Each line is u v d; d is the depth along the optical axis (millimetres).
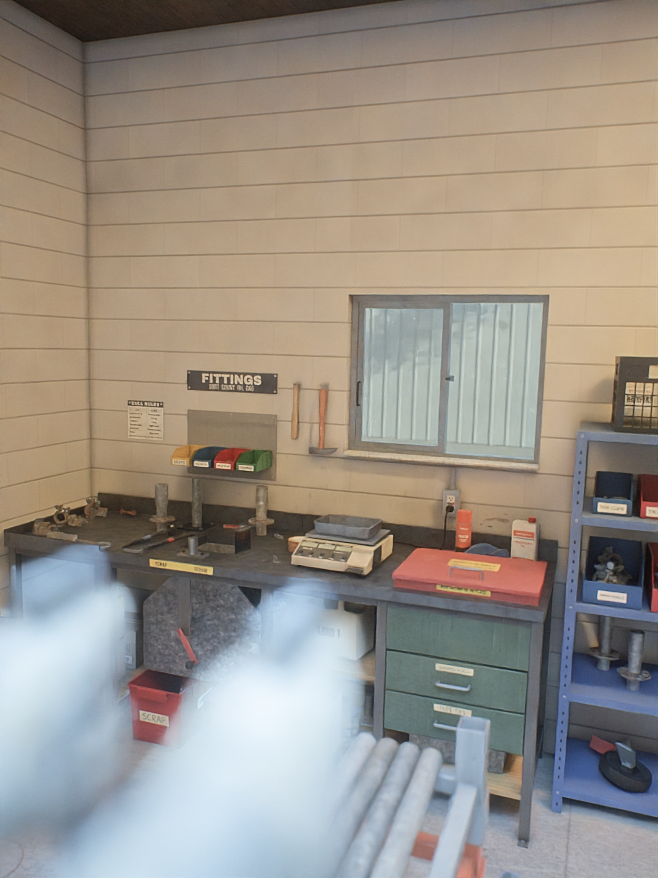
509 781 2878
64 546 3347
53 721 235
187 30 3617
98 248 3926
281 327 3629
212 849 167
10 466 3538
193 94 3645
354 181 3426
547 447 3272
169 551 3305
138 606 4100
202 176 3678
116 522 3804
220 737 206
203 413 3825
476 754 1580
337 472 3617
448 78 3235
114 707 287
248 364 3711
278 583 3006
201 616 3344
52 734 233
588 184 3096
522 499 3334
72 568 270
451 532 3446
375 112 3357
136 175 3801
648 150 3007
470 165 3245
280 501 3737
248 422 3735
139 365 3923
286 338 3626
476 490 3399
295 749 203
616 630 3262
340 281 3502
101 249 3920
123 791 3056
